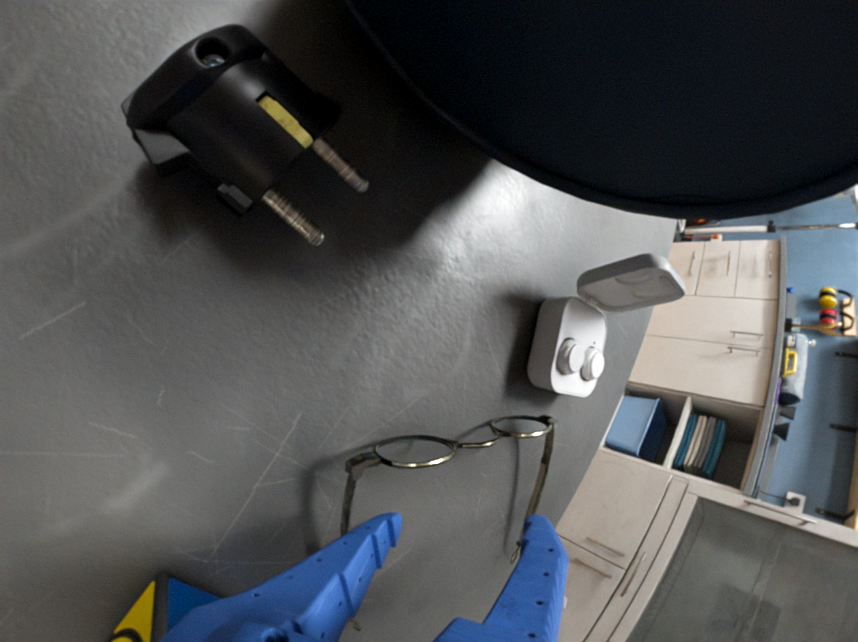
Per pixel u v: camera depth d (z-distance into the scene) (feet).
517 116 0.342
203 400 0.316
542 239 0.586
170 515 0.293
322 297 0.383
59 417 0.227
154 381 0.286
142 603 0.242
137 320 0.273
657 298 0.552
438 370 0.481
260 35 0.300
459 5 0.248
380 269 0.420
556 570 0.220
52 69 0.187
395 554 0.467
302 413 0.379
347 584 0.234
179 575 0.294
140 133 0.195
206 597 0.291
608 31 0.202
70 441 0.233
